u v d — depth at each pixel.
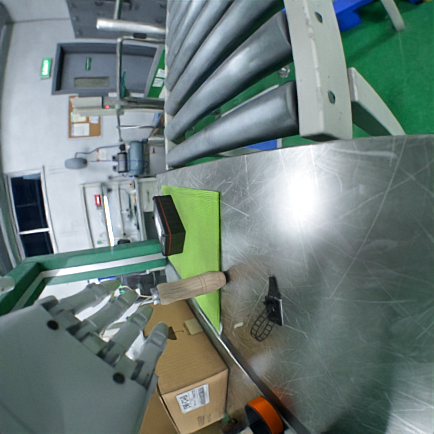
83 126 2.209
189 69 0.267
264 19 0.135
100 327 0.087
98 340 0.076
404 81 0.382
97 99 1.244
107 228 2.484
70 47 1.768
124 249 0.584
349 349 0.089
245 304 0.207
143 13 1.595
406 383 0.051
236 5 0.129
